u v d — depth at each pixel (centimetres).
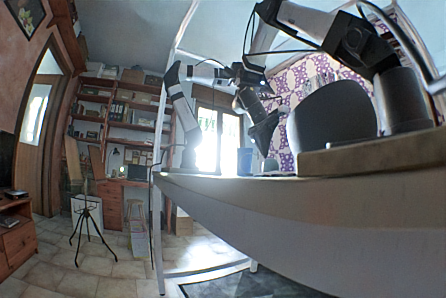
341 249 5.5
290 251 8.8
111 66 219.7
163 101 102.0
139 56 232.8
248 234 13.1
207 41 210.8
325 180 6.9
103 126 217.6
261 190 11.3
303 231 8.3
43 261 43.6
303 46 190.6
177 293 83.4
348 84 32.9
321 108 36.9
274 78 135.4
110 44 185.8
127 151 244.6
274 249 10.1
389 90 7.0
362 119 29.5
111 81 216.8
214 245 188.5
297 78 110.9
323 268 6.1
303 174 9.5
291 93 116.7
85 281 56.6
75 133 187.9
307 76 101.7
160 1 131.4
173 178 36.8
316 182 7.4
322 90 37.4
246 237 13.3
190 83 320.8
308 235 7.9
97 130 220.0
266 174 42.0
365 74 10.6
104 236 144.8
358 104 30.1
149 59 245.3
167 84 60.7
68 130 172.5
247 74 46.5
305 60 102.5
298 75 109.8
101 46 183.3
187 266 128.5
